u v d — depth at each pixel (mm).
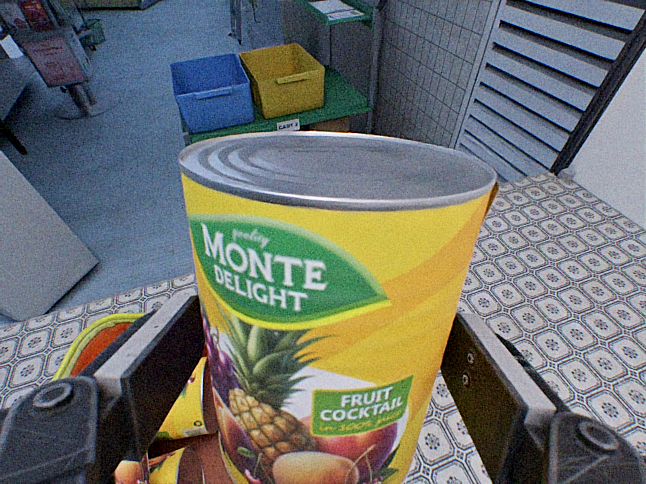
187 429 312
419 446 347
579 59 941
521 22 1072
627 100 515
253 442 84
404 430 84
